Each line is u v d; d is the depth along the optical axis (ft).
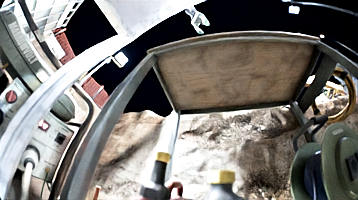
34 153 0.309
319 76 0.691
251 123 1.971
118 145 3.490
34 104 0.227
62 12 1.311
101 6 0.702
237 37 0.947
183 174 1.747
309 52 0.722
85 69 0.553
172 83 1.698
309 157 0.513
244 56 1.142
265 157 1.344
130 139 3.782
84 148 0.393
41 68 0.502
